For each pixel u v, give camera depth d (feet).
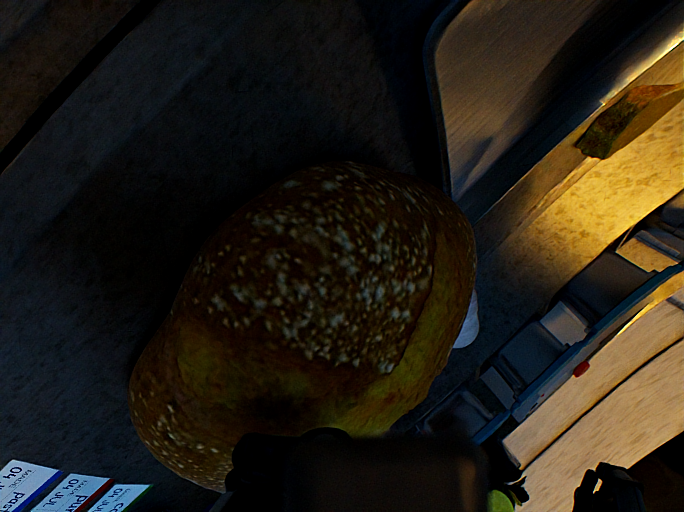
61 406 0.866
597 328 1.059
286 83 0.539
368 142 0.677
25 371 0.756
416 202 0.601
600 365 2.085
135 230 0.637
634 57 0.750
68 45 0.722
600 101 0.777
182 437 0.764
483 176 0.876
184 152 0.570
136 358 0.856
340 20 0.487
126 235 0.637
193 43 0.485
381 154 0.710
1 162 1.344
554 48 0.663
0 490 0.981
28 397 0.806
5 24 0.691
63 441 0.954
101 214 0.594
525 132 0.819
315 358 0.626
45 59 0.727
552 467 2.170
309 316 0.600
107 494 1.220
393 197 0.579
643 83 0.885
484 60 0.619
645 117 0.867
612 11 0.659
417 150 0.737
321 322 0.602
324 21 0.482
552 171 1.011
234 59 0.489
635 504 1.284
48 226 0.576
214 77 0.500
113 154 0.535
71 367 0.797
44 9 0.658
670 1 0.709
